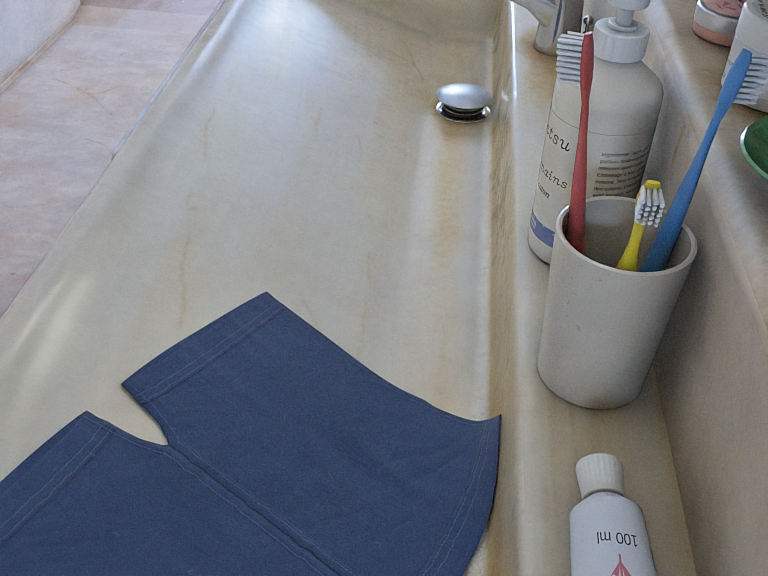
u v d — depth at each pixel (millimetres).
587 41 410
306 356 596
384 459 548
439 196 803
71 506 453
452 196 804
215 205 686
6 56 2691
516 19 948
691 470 429
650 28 622
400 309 672
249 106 815
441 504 522
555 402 490
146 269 605
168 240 636
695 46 571
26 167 2320
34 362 512
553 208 567
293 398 563
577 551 389
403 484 535
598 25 513
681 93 528
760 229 403
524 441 467
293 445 535
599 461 418
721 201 432
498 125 871
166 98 767
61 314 546
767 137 438
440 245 742
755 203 420
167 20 3122
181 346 563
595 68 518
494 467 522
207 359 561
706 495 403
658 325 450
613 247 491
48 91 2676
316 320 630
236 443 520
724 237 416
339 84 913
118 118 2557
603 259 497
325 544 491
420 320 663
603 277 427
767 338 354
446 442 562
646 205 388
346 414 570
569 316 455
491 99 926
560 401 491
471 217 778
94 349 537
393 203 781
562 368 478
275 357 584
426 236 751
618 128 518
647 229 477
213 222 670
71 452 476
